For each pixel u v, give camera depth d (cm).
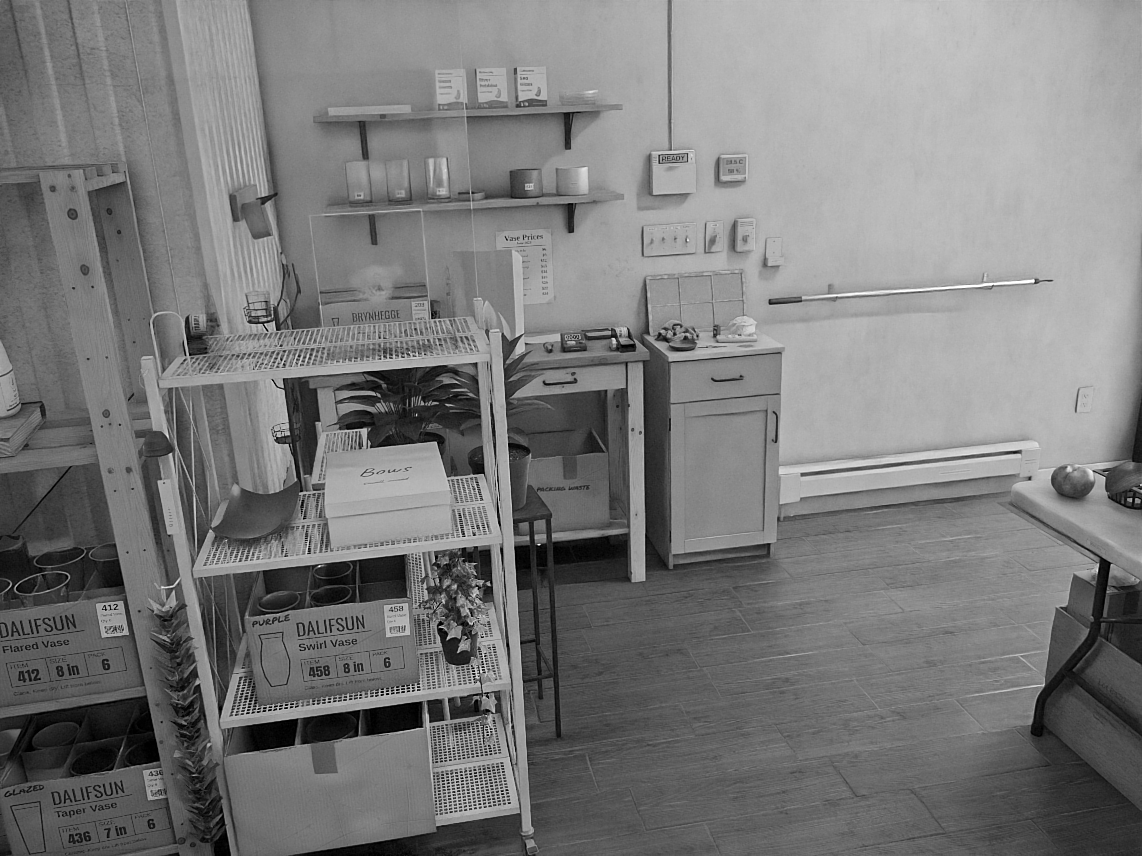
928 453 411.0
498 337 188.6
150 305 212.8
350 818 212.3
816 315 386.8
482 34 332.2
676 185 356.7
